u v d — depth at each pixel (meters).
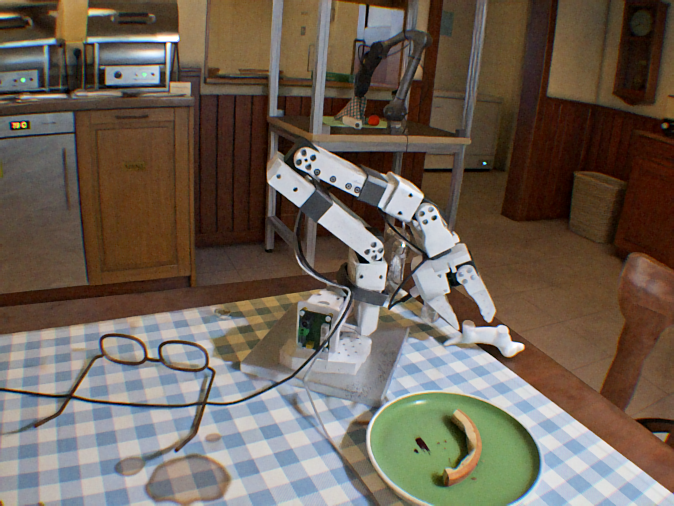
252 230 2.927
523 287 2.646
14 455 0.369
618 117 3.556
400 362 0.571
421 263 0.537
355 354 0.529
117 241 2.028
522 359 0.591
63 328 0.569
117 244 2.033
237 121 2.648
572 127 3.719
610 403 0.510
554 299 2.529
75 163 1.814
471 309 0.709
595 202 3.448
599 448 0.440
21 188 1.752
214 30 6.303
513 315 2.329
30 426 0.406
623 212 3.126
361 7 3.750
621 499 0.376
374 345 0.577
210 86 2.531
